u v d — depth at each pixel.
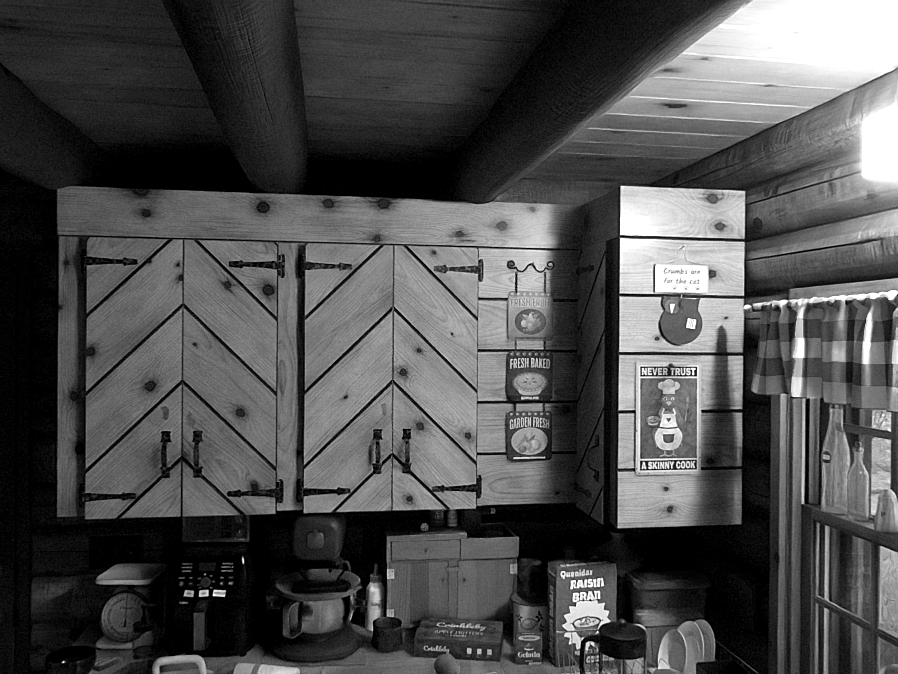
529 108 1.488
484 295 2.328
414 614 2.439
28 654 2.451
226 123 1.494
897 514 1.638
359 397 2.247
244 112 1.380
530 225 2.333
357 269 2.247
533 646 2.210
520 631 2.232
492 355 2.333
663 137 2.151
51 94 1.811
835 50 1.495
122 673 2.110
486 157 1.887
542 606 2.313
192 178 2.538
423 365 2.276
